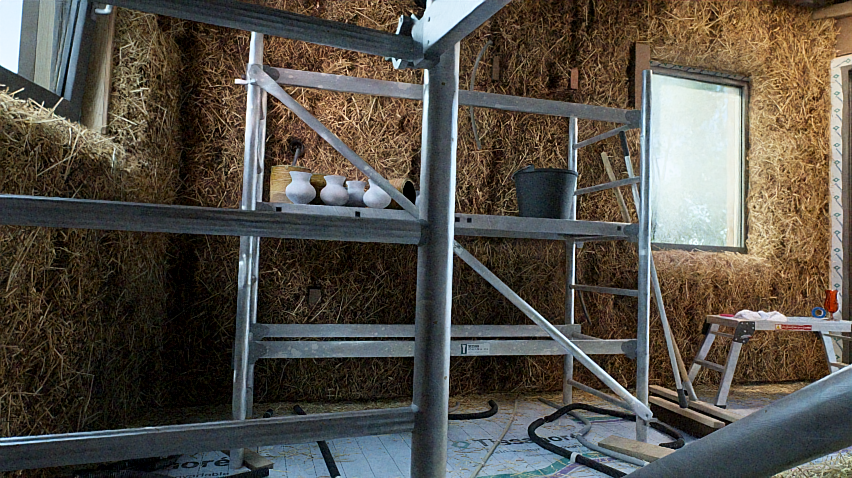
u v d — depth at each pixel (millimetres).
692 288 3483
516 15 3208
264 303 2757
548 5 3263
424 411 742
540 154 3165
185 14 648
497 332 2893
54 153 1561
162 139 2414
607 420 2755
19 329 1542
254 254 2625
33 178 1496
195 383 2637
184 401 2609
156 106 2401
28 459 567
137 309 2313
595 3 3367
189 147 2687
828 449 320
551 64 3263
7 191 1388
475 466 2067
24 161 1467
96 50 2124
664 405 2719
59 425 1763
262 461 1993
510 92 3192
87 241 1774
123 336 2202
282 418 681
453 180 768
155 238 2516
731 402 3184
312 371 2781
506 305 3092
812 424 319
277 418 682
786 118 3781
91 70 2119
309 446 2228
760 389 3561
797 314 3742
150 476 1630
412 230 745
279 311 2757
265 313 2718
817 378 3721
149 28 2313
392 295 2922
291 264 2786
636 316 3370
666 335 2615
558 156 3240
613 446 2270
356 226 715
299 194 2163
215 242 2710
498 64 3137
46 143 1547
